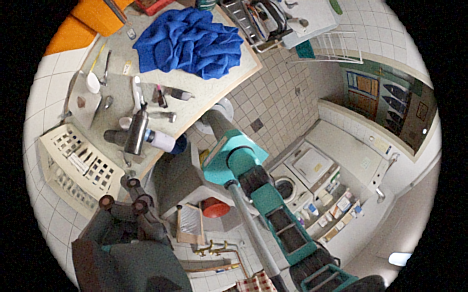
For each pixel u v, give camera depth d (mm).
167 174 1278
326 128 1777
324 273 78
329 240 1062
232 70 408
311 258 140
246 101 1409
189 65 320
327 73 1541
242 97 1367
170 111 412
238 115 1472
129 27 173
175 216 902
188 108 431
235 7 609
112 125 334
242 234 1637
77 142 233
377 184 717
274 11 214
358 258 470
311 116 1921
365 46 352
